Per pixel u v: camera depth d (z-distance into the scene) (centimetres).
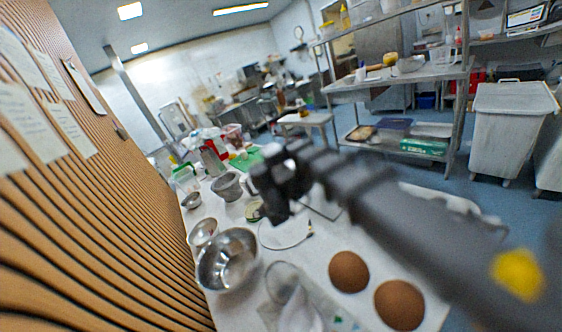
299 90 272.9
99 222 37.3
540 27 115.7
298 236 56.2
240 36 389.2
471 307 6.9
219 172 117.9
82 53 182.2
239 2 259.8
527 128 72.7
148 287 38.4
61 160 35.5
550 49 128.9
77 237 27.7
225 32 368.2
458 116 100.9
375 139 177.8
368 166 18.1
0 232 15.1
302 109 49.5
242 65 408.3
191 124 370.9
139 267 40.8
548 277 5.4
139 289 36.0
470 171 116.1
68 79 63.3
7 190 18.2
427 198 12.0
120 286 30.2
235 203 85.2
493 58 169.9
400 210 12.2
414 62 114.1
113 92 278.2
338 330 31.5
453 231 9.3
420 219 10.9
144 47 260.0
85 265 25.8
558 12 109.8
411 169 154.3
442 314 26.3
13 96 27.0
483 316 6.3
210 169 118.6
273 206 30.6
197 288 63.9
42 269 17.3
